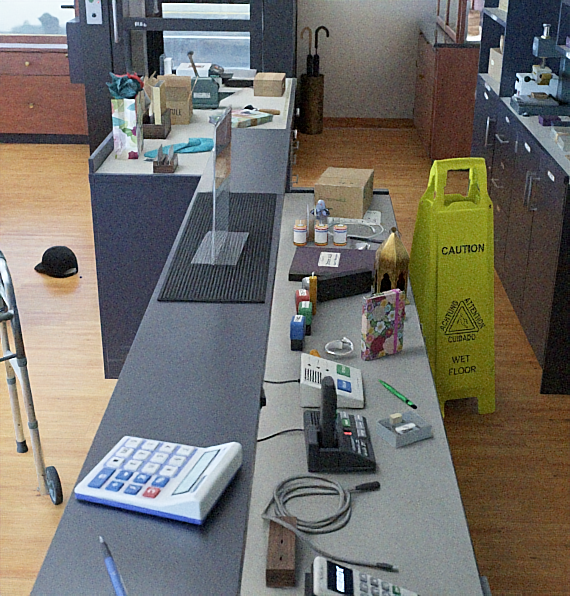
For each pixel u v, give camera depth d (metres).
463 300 3.513
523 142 4.194
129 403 1.518
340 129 7.996
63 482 3.196
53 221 5.704
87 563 1.156
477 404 3.718
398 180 6.607
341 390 1.948
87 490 1.267
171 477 1.289
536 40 4.329
